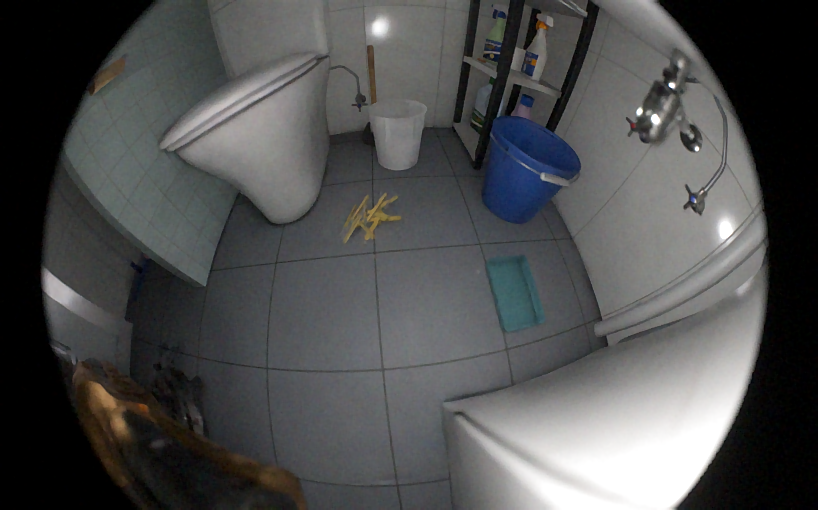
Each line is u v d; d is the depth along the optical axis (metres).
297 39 0.337
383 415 0.386
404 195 0.668
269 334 0.457
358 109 0.772
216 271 0.533
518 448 0.118
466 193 0.680
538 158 0.573
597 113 0.347
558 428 0.123
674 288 0.192
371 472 0.316
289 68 0.237
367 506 0.264
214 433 0.298
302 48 0.372
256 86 0.200
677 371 0.062
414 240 0.589
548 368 0.423
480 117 0.709
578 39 0.221
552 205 0.680
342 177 0.712
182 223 0.400
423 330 0.477
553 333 0.465
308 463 0.313
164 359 0.365
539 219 0.642
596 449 0.062
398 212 0.634
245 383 0.390
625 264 0.382
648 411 0.056
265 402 0.375
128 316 0.394
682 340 0.098
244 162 0.323
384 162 0.709
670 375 0.068
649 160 0.232
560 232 0.620
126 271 0.437
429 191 0.679
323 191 0.680
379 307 0.501
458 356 0.449
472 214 0.638
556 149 0.498
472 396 0.405
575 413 0.136
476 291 0.522
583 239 0.554
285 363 0.428
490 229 0.613
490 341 0.463
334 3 0.309
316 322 0.479
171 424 0.131
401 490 0.293
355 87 0.672
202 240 0.499
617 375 0.167
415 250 0.574
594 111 0.354
